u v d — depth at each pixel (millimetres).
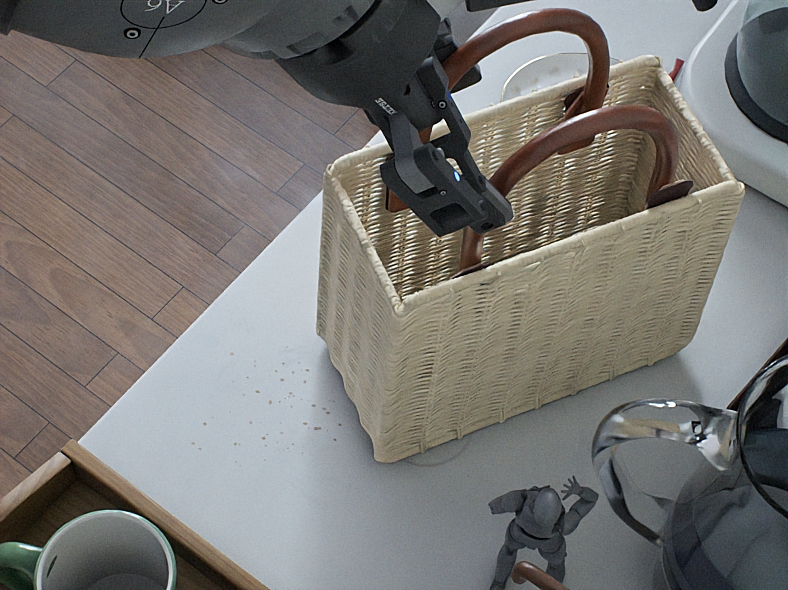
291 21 621
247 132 2034
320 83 688
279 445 984
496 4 680
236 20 559
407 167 695
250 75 2080
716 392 1014
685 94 1092
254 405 997
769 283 1056
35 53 2086
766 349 1031
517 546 884
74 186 1983
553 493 823
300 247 1057
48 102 2047
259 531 955
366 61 674
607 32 1159
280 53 645
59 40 552
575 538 960
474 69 818
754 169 1070
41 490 926
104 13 530
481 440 991
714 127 1075
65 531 848
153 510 925
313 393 1003
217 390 1002
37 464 1793
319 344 1021
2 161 1998
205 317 1028
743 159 1070
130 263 1930
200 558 912
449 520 963
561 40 1154
